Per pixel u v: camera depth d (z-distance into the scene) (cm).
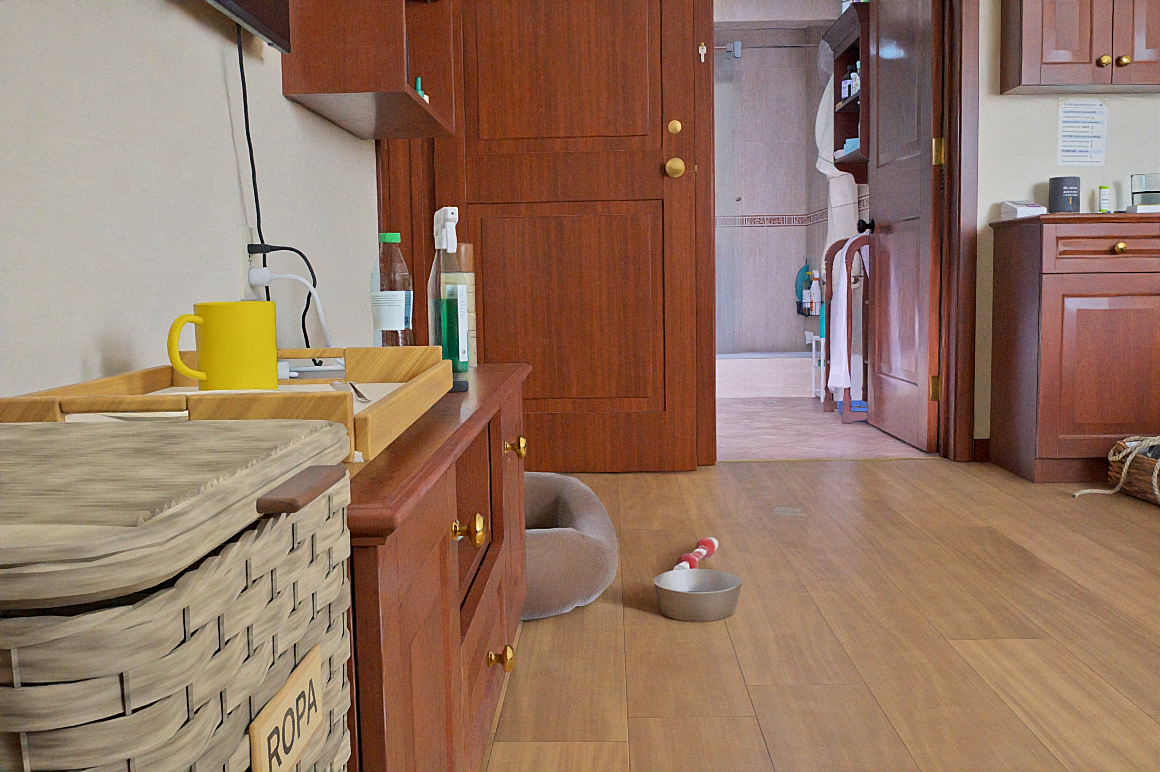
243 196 168.7
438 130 238.4
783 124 673.2
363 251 251.7
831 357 490.9
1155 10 335.4
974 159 358.9
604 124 348.2
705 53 358.1
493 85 348.6
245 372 111.0
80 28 116.0
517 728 155.9
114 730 37.0
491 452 155.7
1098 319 321.8
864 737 150.3
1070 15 336.4
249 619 47.0
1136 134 357.8
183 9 144.9
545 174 350.2
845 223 530.9
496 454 155.7
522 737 152.7
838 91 512.4
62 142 112.1
